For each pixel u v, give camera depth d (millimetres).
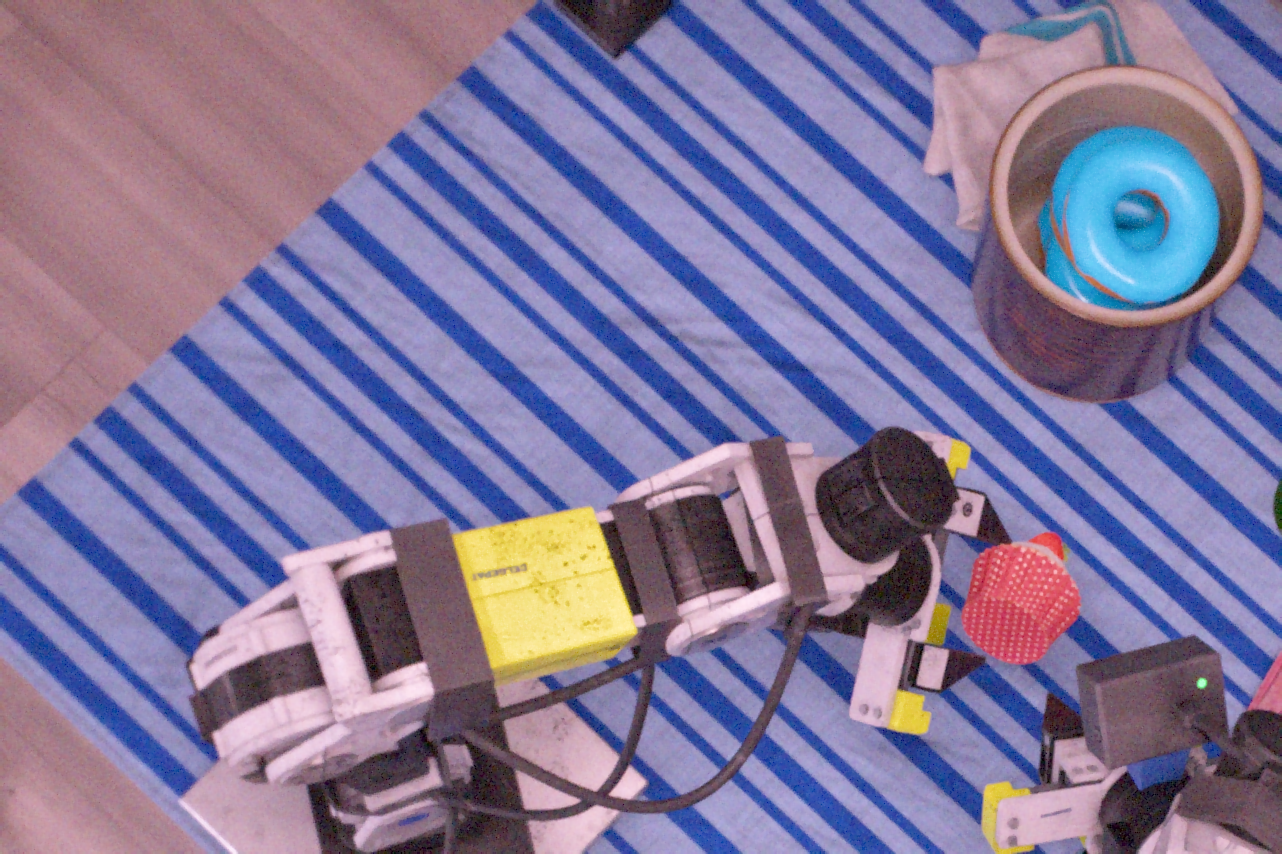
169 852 1958
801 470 1005
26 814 1955
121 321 2049
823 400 1347
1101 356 1250
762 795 1296
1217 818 905
